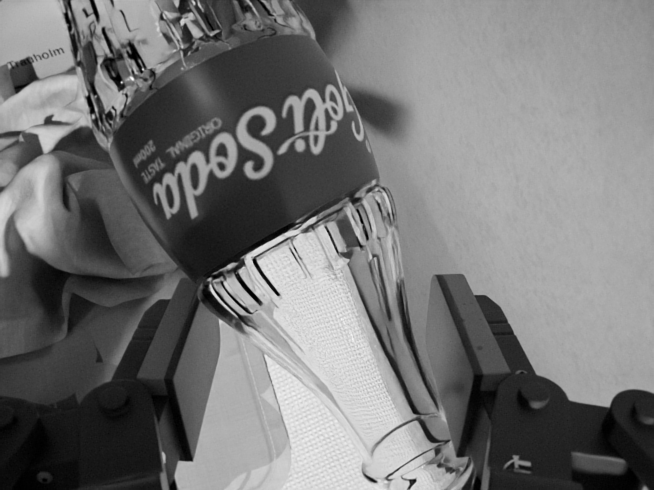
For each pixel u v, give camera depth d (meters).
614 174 0.171
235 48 0.083
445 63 0.258
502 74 0.215
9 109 0.271
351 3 0.347
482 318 0.097
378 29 0.321
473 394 0.085
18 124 0.279
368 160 0.096
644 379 0.186
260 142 0.082
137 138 0.085
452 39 0.243
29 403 0.074
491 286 0.297
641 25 0.134
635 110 0.150
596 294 0.203
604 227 0.185
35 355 0.266
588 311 0.212
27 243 0.240
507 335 0.099
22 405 0.073
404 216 0.400
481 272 0.303
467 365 0.087
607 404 0.216
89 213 0.235
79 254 0.226
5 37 0.318
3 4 0.306
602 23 0.149
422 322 0.445
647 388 0.185
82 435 0.069
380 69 0.343
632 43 0.141
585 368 0.226
